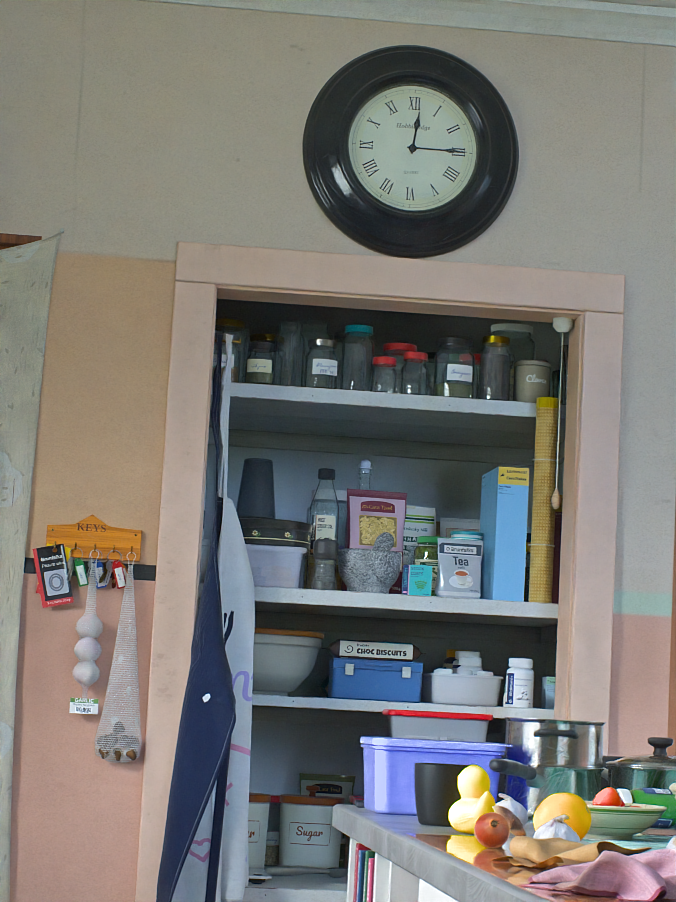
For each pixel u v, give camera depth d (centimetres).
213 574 408.6
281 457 495.9
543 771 317.1
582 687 413.9
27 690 404.4
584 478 419.2
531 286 422.8
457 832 272.4
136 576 408.7
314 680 490.3
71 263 415.6
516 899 180.1
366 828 291.6
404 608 427.1
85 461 411.0
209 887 399.8
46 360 412.6
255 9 425.2
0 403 409.9
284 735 487.9
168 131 420.9
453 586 430.7
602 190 429.0
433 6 426.9
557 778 316.6
